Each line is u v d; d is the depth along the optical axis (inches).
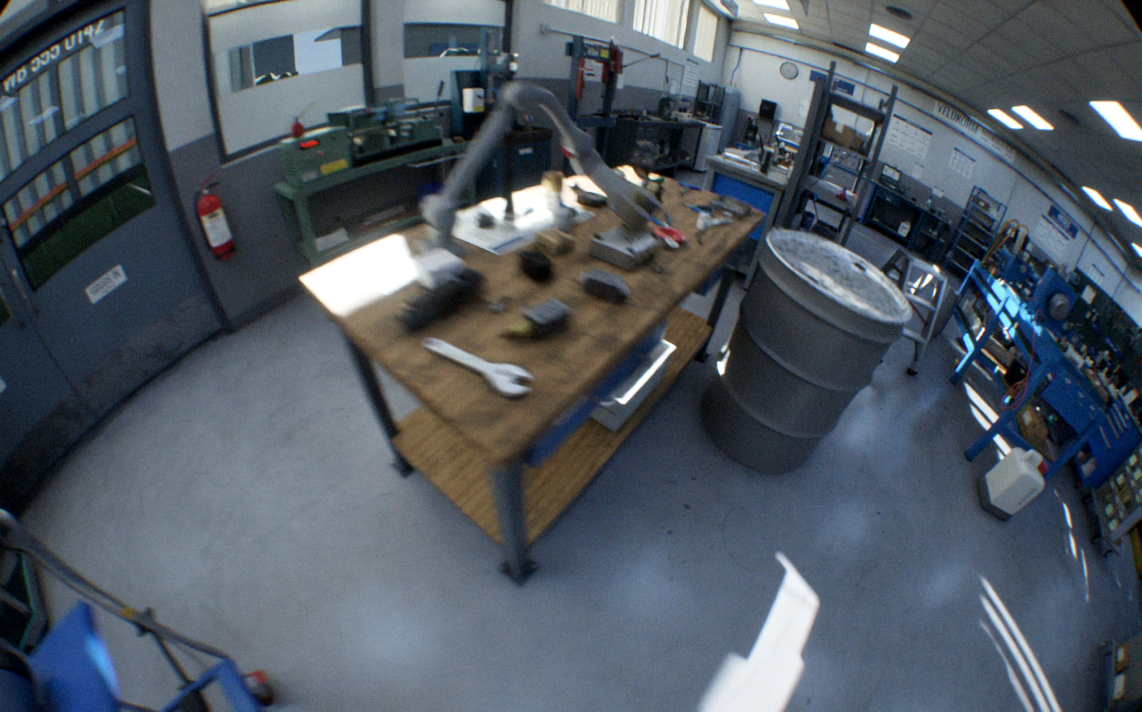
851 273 45.17
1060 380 33.07
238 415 56.86
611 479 56.34
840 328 37.36
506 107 29.37
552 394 22.80
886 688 27.96
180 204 48.58
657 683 34.40
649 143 57.89
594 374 24.38
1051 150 60.79
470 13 80.98
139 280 48.56
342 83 68.62
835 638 36.08
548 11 95.22
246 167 58.44
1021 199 111.05
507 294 30.44
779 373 46.89
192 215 52.42
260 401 60.18
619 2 117.14
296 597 36.67
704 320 74.56
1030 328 44.22
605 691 33.74
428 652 35.42
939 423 68.25
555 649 37.55
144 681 16.63
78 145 19.92
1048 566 30.61
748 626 39.33
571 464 48.12
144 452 45.12
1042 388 88.70
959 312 91.03
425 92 89.35
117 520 32.95
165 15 19.57
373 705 28.86
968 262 168.30
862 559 44.92
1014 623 25.74
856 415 69.10
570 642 38.32
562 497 44.52
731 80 214.78
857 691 29.08
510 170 35.55
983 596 33.42
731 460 59.85
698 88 206.19
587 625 40.06
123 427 47.33
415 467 46.75
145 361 56.26
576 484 45.99
